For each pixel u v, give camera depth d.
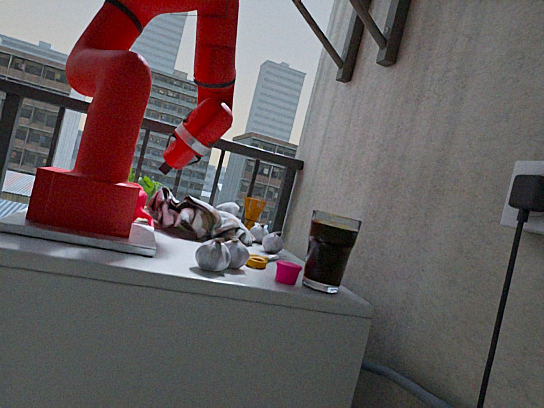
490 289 0.528
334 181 1.022
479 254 0.557
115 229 0.606
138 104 0.619
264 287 0.554
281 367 0.565
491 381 0.498
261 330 0.551
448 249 0.612
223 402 0.543
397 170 0.780
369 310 0.602
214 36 0.740
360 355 0.604
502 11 0.619
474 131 0.617
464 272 0.574
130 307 0.494
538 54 0.541
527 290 0.481
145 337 0.503
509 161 0.546
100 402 0.493
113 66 0.595
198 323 0.523
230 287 0.532
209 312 0.526
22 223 0.531
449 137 0.666
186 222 0.858
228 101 0.852
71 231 0.554
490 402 0.493
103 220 0.589
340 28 1.216
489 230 0.551
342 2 1.249
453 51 0.705
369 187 0.861
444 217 0.635
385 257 0.754
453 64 0.697
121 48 0.719
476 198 0.584
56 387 0.476
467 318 0.552
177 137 0.785
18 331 0.458
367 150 0.904
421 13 0.826
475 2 0.681
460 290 0.574
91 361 0.486
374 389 0.699
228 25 0.744
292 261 0.835
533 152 0.515
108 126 0.597
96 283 0.479
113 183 0.603
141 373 0.505
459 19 0.710
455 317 0.571
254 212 1.087
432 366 0.590
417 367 0.617
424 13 0.815
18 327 0.458
